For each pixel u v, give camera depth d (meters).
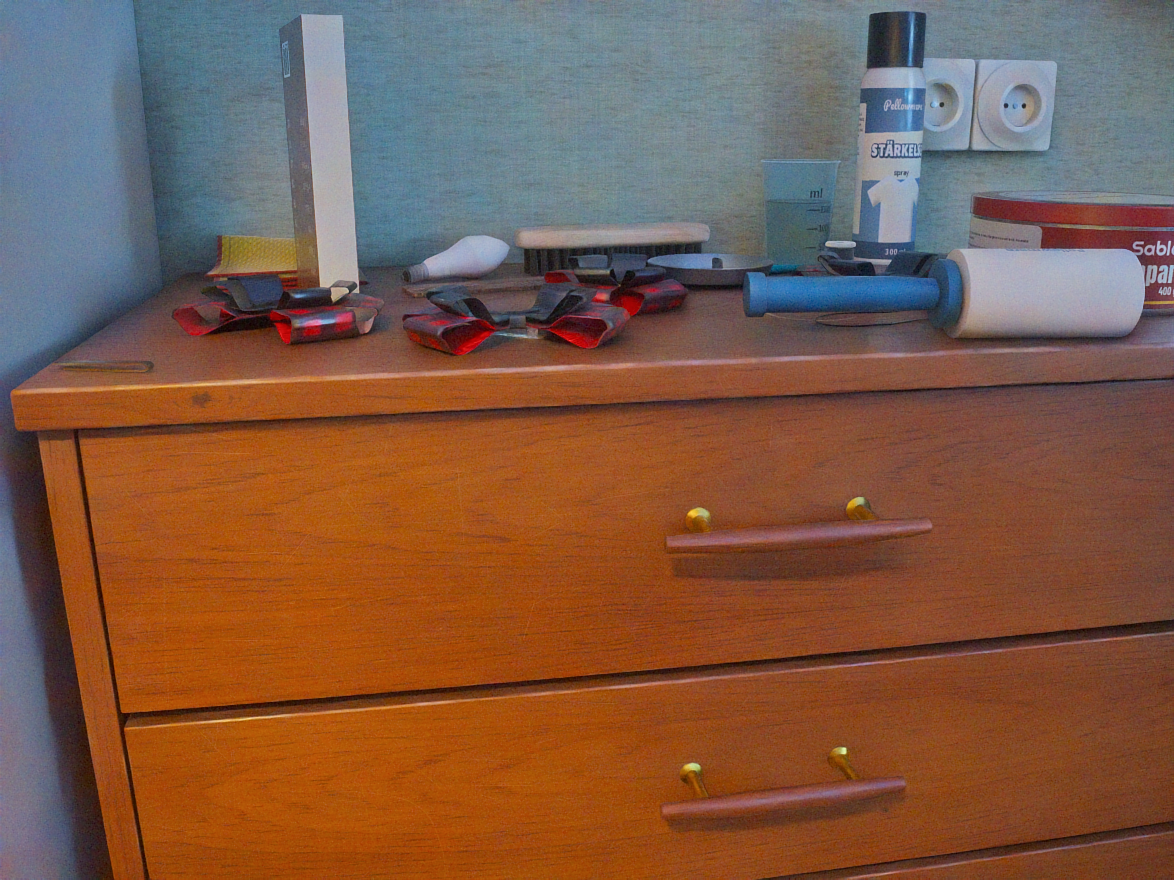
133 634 0.561
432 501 0.568
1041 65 0.992
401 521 0.568
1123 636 0.673
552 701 0.615
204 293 0.639
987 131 0.997
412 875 0.633
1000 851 0.713
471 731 0.612
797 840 0.674
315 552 0.565
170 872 0.605
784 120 0.984
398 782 0.613
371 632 0.584
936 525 0.625
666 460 0.584
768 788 0.658
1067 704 0.680
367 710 0.597
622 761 0.634
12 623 0.551
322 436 0.548
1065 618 0.660
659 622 0.612
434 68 0.920
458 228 0.963
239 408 0.525
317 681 0.587
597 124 0.957
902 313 0.696
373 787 0.611
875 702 0.653
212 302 0.639
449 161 0.945
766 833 0.668
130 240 0.828
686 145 0.976
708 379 0.562
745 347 0.590
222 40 0.885
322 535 0.563
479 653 0.598
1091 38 1.011
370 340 0.615
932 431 0.607
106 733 0.574
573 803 0.637
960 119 0.981
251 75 0.897
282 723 0.590
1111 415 0.624
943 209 1.035
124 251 0.809
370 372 0.534
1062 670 0.671
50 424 0.511
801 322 0.665
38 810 0.570
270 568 0.563
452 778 0.618
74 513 0.537
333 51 0.675
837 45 0.973
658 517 0.593
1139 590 0.664
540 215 0.972
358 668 0.588
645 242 0.883
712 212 0.998
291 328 0.593
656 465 0.584
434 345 0.576
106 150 0.771
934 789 0.681
